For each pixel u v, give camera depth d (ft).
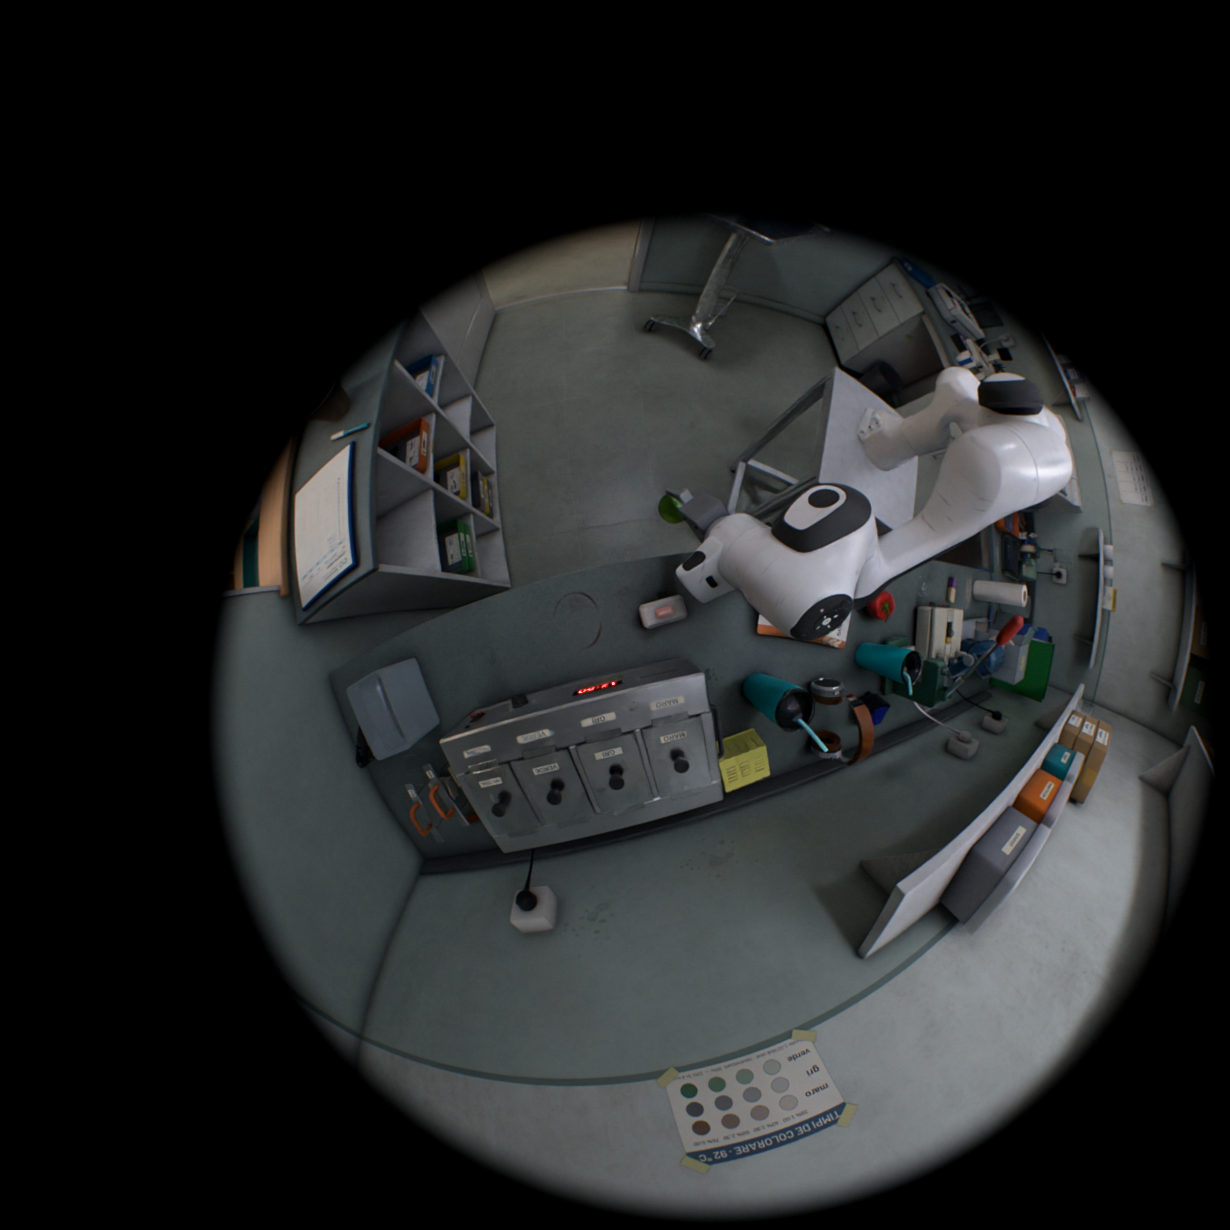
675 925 1.451
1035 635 3.051
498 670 1.600
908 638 2.592
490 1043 0.621
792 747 2.571
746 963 1.188
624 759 1.487
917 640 2.551
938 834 1.656
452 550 2.146
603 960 1.234
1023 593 2.081
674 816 2.303
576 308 1.522
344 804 1.036
